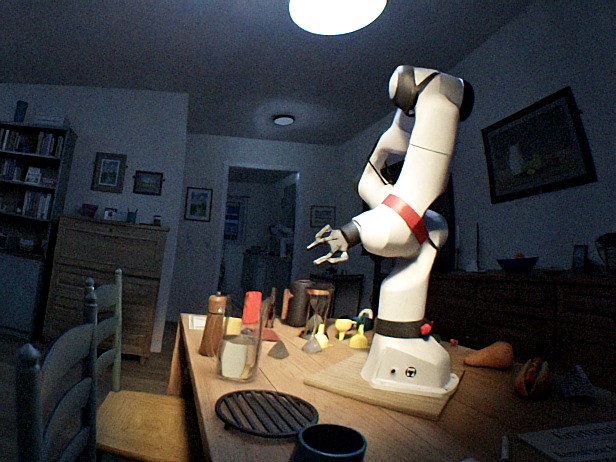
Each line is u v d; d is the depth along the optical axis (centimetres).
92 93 339.2
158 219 274.0
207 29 219.4
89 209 277.3
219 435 33.5
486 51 138.1
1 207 310.3
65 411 41.0
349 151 362.9
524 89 105.1
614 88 48.1
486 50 138.0
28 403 24.4
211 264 375.4
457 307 109.6
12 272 251.0
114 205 296.7
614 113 48.5
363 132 331.0
